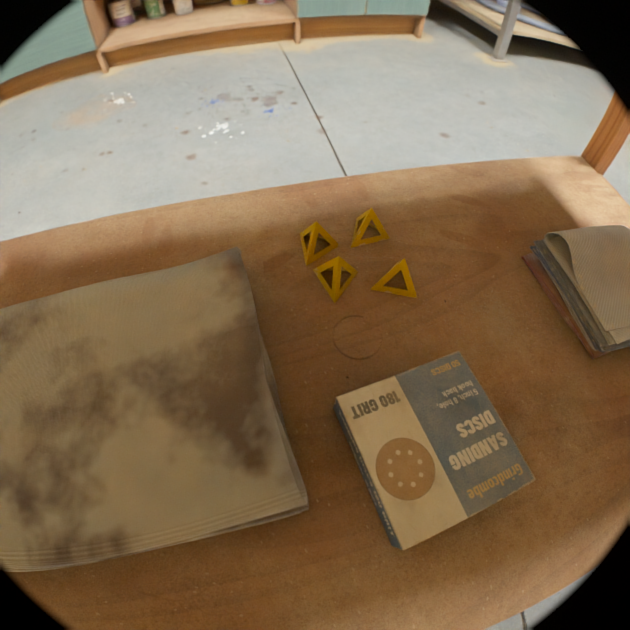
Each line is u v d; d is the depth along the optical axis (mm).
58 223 805
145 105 1100
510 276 425
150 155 938
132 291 355
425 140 958
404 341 380
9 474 257
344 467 314
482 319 393
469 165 545
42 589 252
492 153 931
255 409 288
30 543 230
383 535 283
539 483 299
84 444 275
